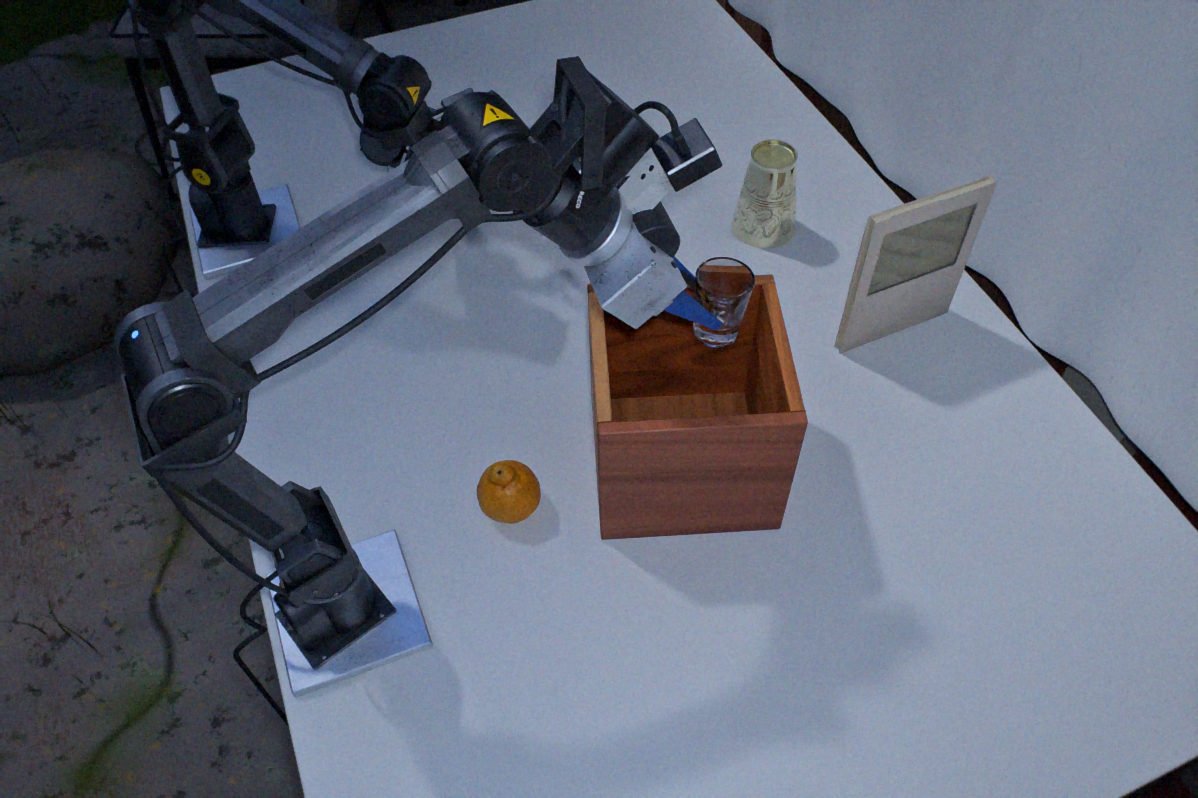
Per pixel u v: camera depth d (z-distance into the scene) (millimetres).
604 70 1614
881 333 1228
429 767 909
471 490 1101
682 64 1622
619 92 1574
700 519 1036
